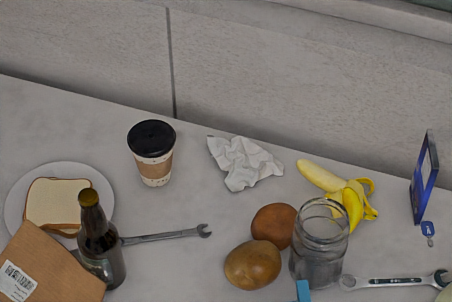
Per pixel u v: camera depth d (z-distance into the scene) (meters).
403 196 1.407
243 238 1.350
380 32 1.310
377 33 1.309
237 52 1.373
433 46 1.291
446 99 1.294
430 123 1.349
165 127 1.358
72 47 1.506
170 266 1.314
